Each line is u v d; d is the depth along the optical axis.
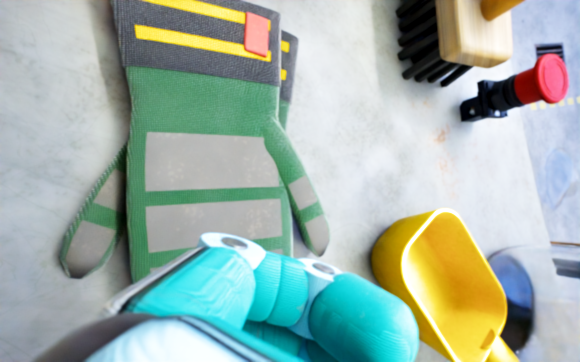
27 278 0.159
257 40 0.203
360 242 0.253
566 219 2.053
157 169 0.171
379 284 0.257
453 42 0.243
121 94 0.185
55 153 0.168
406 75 0.290
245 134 0.195
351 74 0.266
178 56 0.181
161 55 0.177
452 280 0.283
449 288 0.285
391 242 0.234
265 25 0.207
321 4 0.258
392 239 0.236
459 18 0.241
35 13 0.172
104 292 0.171
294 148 0.213
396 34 0.295
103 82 0.181
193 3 0.188
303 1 0.250
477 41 0.245
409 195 0.283
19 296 0.158
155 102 0.175
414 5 0.284
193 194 0.177
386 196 0.270
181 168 0.176
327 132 0.249
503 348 0.243
